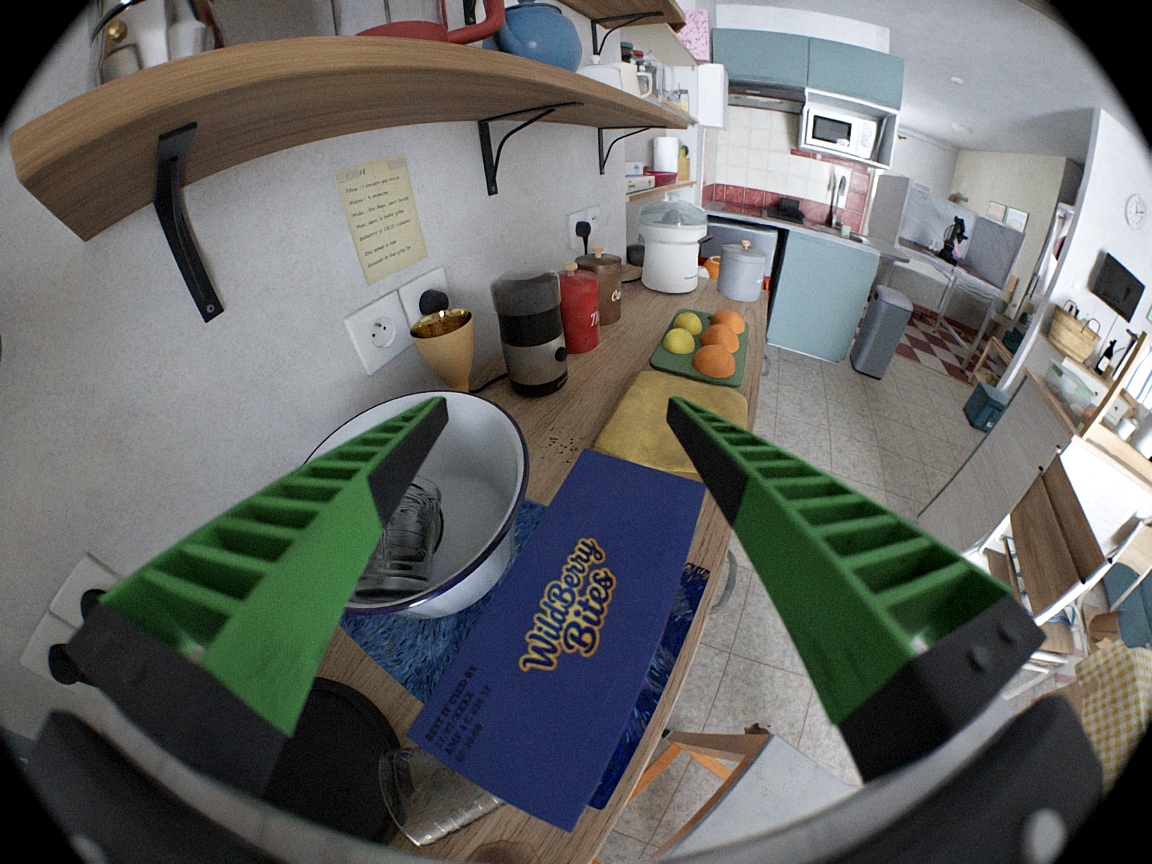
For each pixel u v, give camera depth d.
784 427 1.690
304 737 0.186
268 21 0.102
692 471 0.382
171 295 0.167
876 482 1.359
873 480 1.370
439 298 0.431
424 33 0.145
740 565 1.185
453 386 0.445
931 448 1.455
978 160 1.826
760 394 1.900
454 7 0.242
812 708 0.760
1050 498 0.332
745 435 0.096
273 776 0.150
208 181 0.155
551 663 0.098
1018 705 0.399
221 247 0.194
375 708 0.222
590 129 0.635
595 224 0.801
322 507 0.058
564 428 0.477
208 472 0.240
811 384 1.948
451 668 0.097
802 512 0.061
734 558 0.407
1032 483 0.409
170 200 0.130
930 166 2.723
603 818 0.165
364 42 0.097
